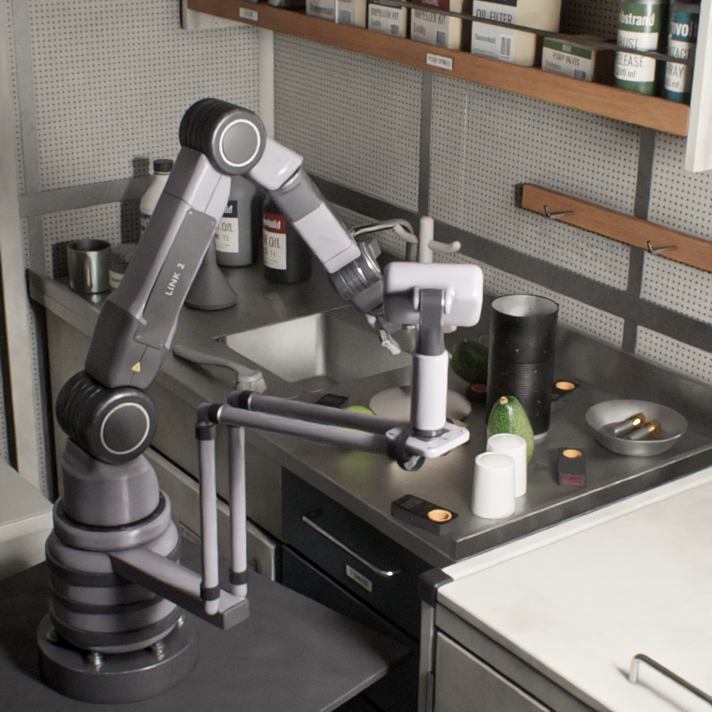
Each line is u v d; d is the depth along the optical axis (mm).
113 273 2595
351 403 2262
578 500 1917
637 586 1682
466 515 1922
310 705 1741
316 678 1793
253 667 1813
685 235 2115
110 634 1720
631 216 2204
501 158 2436
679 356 2197
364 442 1348
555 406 2245
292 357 2638
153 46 2798
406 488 1993
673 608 1638
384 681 2047
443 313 1331
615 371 2296
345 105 2774
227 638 1874
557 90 1991
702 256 2086
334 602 2116
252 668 1811
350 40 2360
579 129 2270
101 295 2715
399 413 2203
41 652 1765
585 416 2141
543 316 2073
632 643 1570
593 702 1483
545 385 2124
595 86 1930
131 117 2818
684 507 1869
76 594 1712
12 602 1946
